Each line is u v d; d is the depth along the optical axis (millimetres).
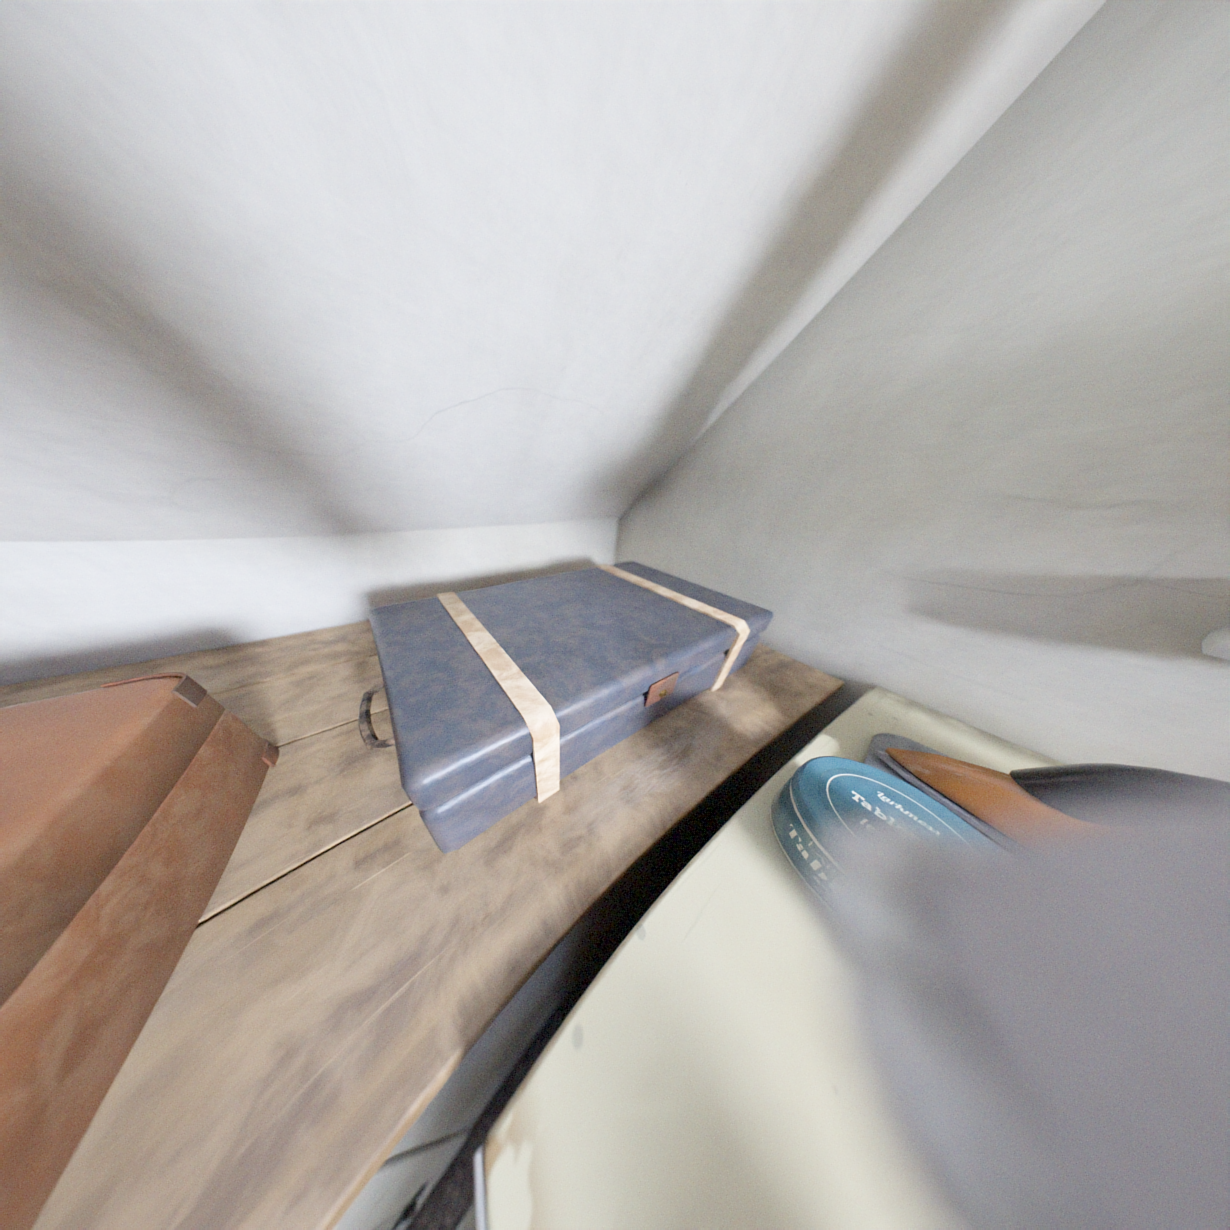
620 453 517
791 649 533
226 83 187
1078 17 289
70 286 225
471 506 529
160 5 176
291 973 218
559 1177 169
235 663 467
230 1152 186
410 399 319
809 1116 182
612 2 201
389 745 275
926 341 341
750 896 234
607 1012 194
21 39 177
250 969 221
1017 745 377
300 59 186
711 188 263
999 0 263
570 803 294
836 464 410
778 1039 194
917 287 342
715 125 242
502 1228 163
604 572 535
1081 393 294
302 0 179
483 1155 173
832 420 402
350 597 558
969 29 266
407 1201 468
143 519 383
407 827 276
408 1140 332
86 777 195
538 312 285
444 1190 580
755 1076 186
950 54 270
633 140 232
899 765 316
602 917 500
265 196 208
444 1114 394
